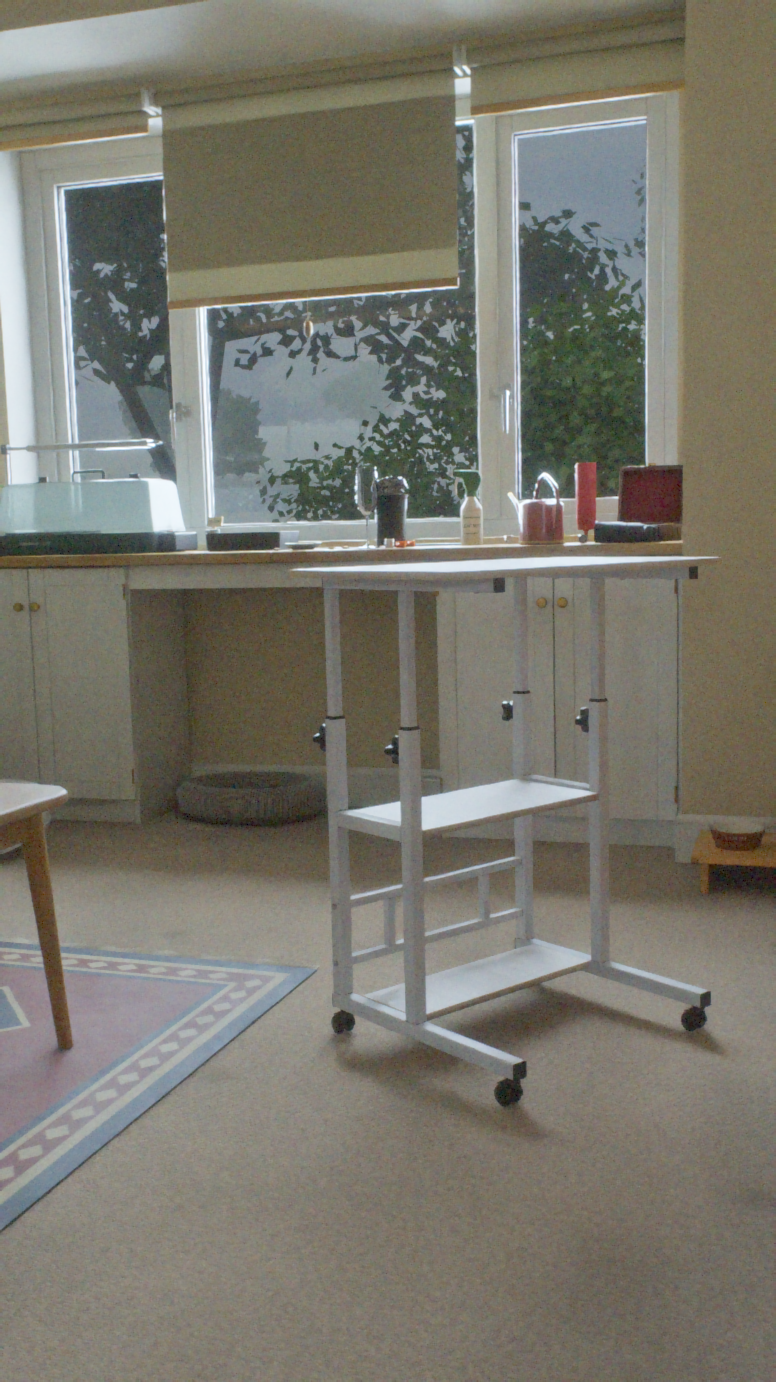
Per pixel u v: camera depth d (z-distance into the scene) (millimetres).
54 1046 2222
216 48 3754
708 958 2593
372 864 3387
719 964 2557
